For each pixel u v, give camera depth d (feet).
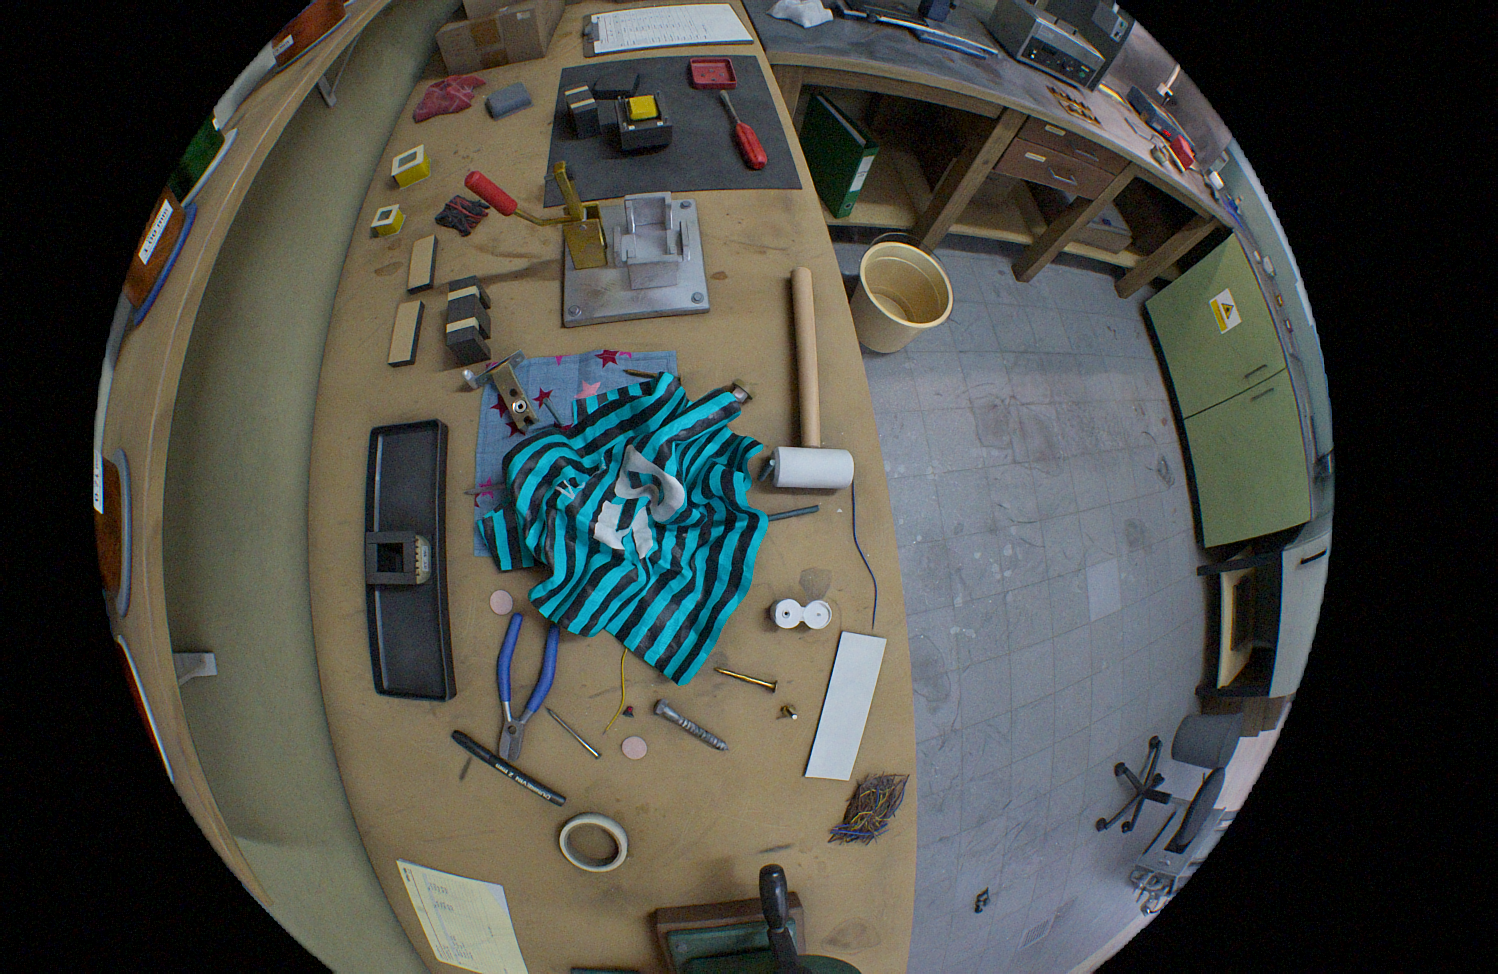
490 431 1.684
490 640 1.543
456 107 2.005
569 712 1.513
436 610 1.536
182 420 0.843
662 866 1.408
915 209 4.766
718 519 1.649
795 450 1.620
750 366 1.792
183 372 0.829
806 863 1.433
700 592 1.594
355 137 1.656
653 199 1.700
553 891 1.348
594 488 1.433
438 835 1.357
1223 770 2.359
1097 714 4.277
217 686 0.842
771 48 2.266
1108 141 2.539
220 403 1.051
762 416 1.756
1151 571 4.678
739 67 2.184
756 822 1.465
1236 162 2.343
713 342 1.803
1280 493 2.879
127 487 0.345
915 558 4.545
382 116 1.861
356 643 1.492
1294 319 2.487
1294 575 2.410
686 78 2.134
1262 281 2.653
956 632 4.418
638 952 1.300
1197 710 4.287
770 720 1.547
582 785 1.460
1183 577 4.696
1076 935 3.391
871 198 4.746
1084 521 4.741
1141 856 3.677
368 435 1.655
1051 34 2.092
